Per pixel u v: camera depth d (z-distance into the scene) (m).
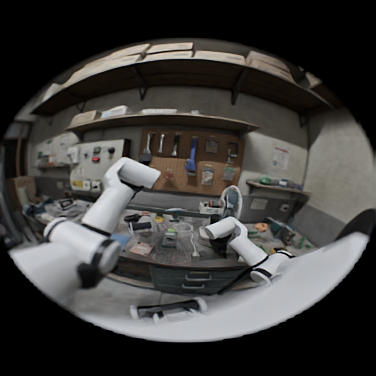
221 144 0.812
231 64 0.280
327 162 0.549
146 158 0.308
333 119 0.309
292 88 0.316
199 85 0.634
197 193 0.968
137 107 0.743
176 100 0.718
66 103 0.565
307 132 0.699
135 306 0.407
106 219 0.185
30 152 0.866
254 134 0.784
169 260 0.472
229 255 0.525
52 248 0.073
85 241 0.121
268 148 0.813
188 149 0.838
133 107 0.742
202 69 0.392
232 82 0.511
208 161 0.860
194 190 0.937
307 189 0.811
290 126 0.711
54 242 0.091
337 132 0.339
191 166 0.819
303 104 0.448
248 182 0.876
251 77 0.379
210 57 0.266
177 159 0.865
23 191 0.663
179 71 0.433
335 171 0.472
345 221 0.324
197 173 0.893
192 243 0.624
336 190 0.466
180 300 0.619
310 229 0.667
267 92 0.514
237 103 0.696
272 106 0.661
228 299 0.609
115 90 0.630
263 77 0.332
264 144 0.805
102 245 0.129
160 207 1.025
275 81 0.325
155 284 0.603
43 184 1.039
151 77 0.503
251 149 0.829
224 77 0.461
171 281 0.530
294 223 0.904
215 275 0.485
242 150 0.816
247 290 0.699
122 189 0.236
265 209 0.991
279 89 0.406
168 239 0.609
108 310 0.314
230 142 0.749
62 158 0.906
